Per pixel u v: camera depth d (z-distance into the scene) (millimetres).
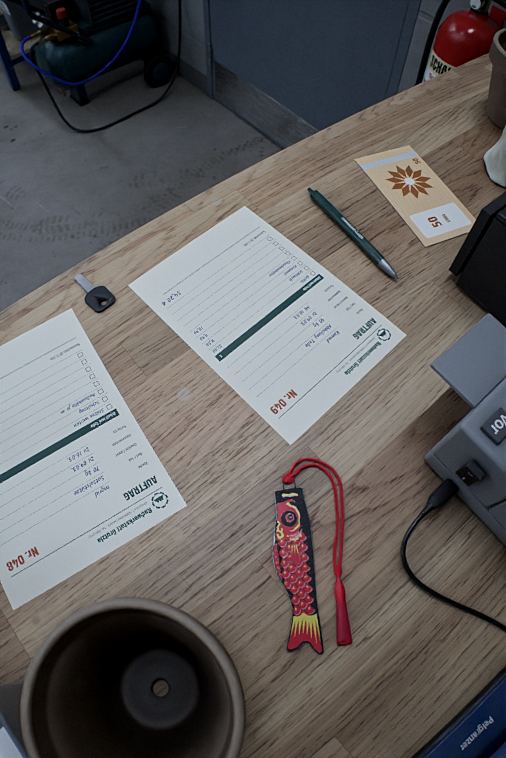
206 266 462
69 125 1942
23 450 380
